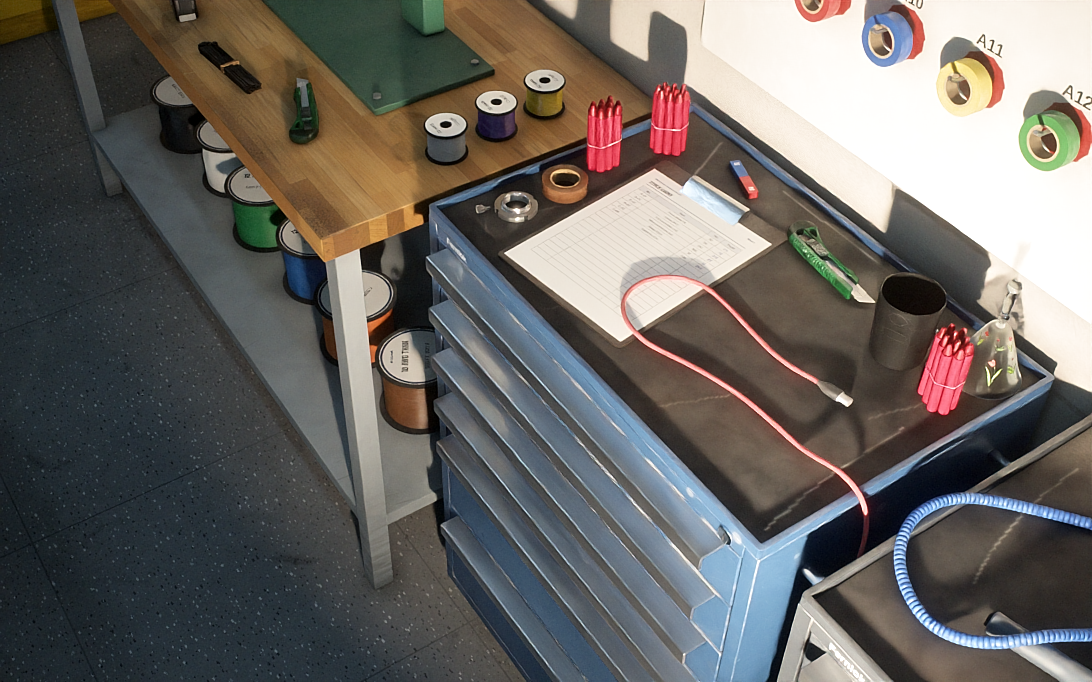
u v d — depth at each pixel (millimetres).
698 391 1497
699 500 1390
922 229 1643
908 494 1462
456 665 2313
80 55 2999
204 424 2720
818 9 1571
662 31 1959
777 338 1564
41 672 2287
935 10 1464
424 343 2441
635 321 1576
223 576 2443
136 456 2653
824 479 1405
